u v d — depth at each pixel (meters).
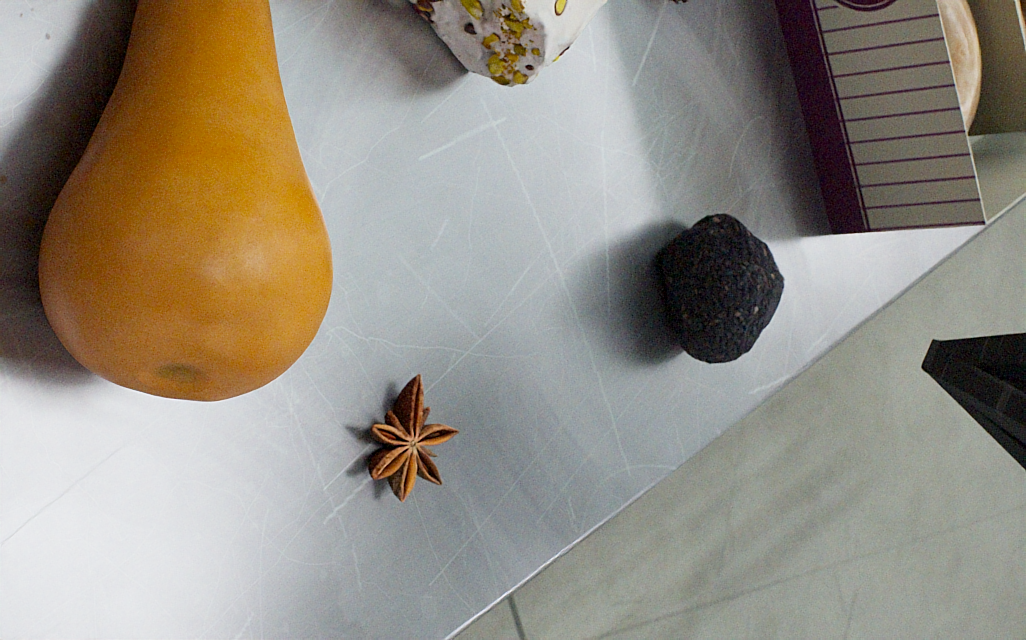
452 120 0.537
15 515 0.426
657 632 2.030
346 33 0.507
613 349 0.588
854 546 2.330
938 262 0.742
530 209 0.561
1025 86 0.720
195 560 0.465
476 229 0.543
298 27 0.494
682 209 0.617
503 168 0.553
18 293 0.428
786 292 0.660
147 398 0.455
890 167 0.655
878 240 0.708
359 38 0.511
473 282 0.542
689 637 2.072
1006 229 2.656
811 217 0.674
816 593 2.264
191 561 0.464
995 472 2.614
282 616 0.485
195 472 0.466
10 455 0.426
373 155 0.514
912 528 2.438
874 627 2.363
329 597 0.498
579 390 0.576
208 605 0.467
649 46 0.606
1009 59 0.720
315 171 0.498
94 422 0.443
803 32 0.657
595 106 0.585
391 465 0.508
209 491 0.469
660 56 0.610
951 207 0.644
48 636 0.432
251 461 0.479
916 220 0.656
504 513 0.549
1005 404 0.538
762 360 0.648
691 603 2.076
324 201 0.500
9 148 0.427
